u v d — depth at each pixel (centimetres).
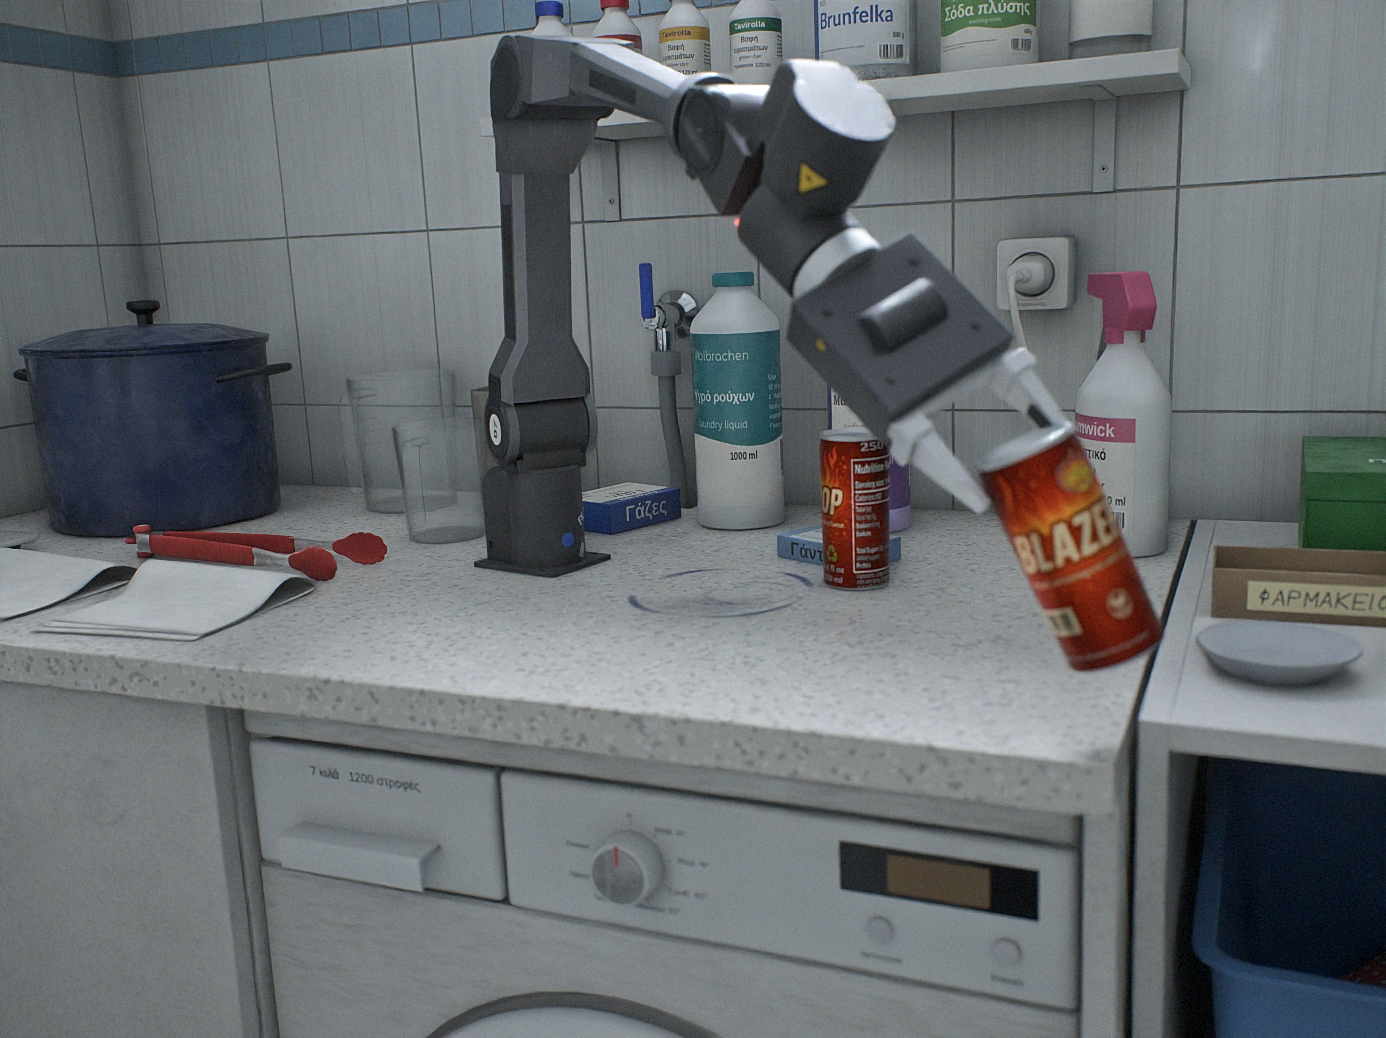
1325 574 88.2
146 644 96.3
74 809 102.6
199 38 157.2
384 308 154.5
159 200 164.6
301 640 95.5
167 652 94.0
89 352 131.5
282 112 154.6
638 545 121.9
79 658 95.4
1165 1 115.4
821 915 81.0
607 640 92.1
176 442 135.3
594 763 85.7
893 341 69.8
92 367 132.2
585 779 86.8
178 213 163.8
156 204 164.9
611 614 98.8
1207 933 81.4
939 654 85.8
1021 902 75.5
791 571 109.5
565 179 106.6
